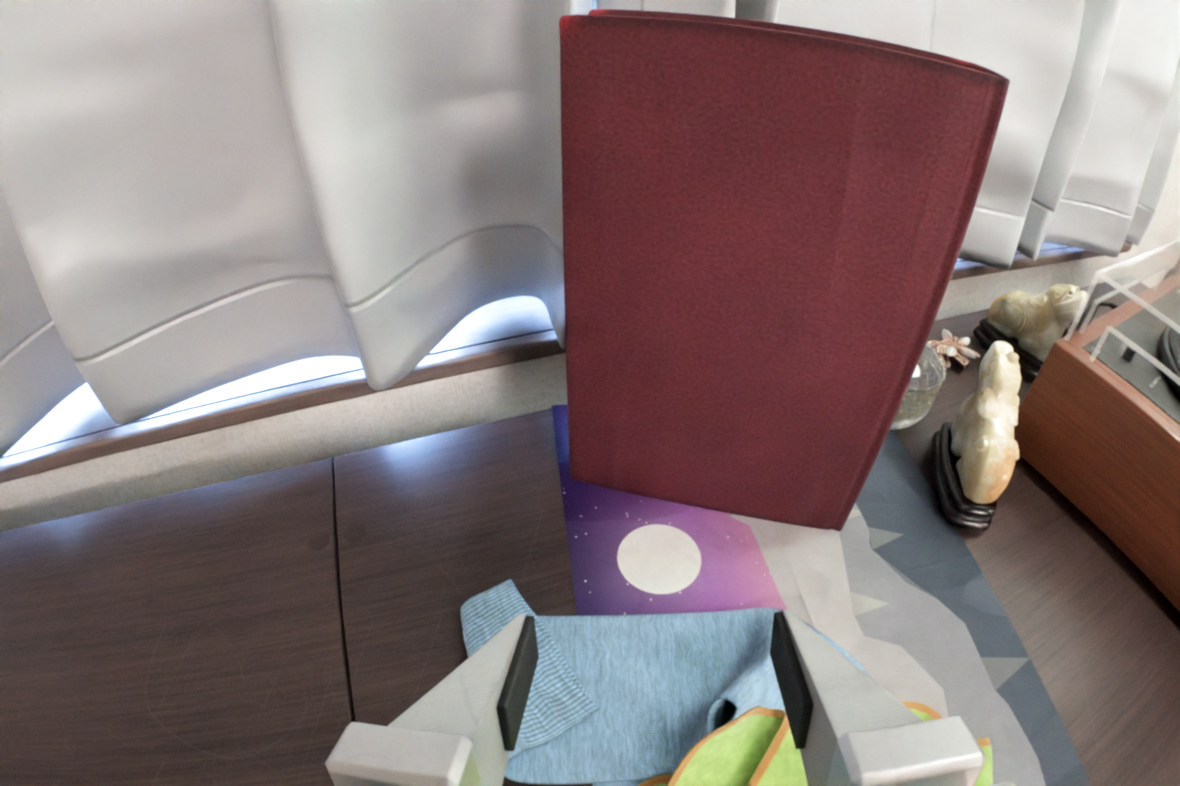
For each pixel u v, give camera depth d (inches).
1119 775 6.55
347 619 9.51
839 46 5.93
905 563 10.55
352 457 12.57
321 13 7.93
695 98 6.83
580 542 11.03
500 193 13.73
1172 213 25.42
